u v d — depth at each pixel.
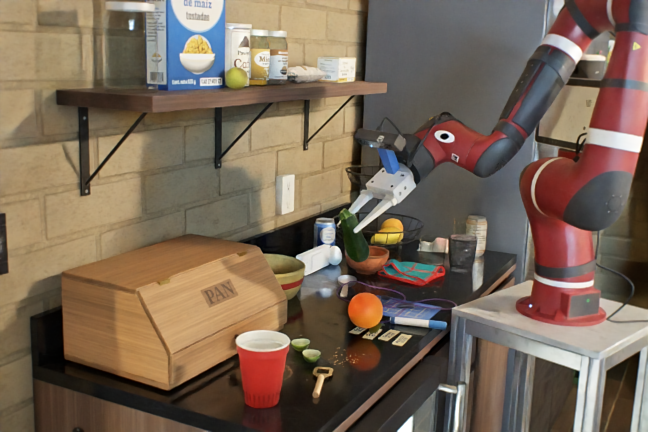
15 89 1.441
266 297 1.705
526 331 1.747
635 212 4.056
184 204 1.947
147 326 1.438
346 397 1.451
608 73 1.558
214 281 1.603
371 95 2.700
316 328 1.803
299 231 2.453
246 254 1.726
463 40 2.520
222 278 1.627
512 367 2.630
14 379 1.522
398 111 2.664
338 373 1.557
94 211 1.662
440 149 1.706
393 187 1.647
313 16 2.410
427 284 2.174
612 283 4.170
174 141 1.874
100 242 1.694
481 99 2.525
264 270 1.747
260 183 2.253
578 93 1.745
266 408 1.396
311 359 1.589
